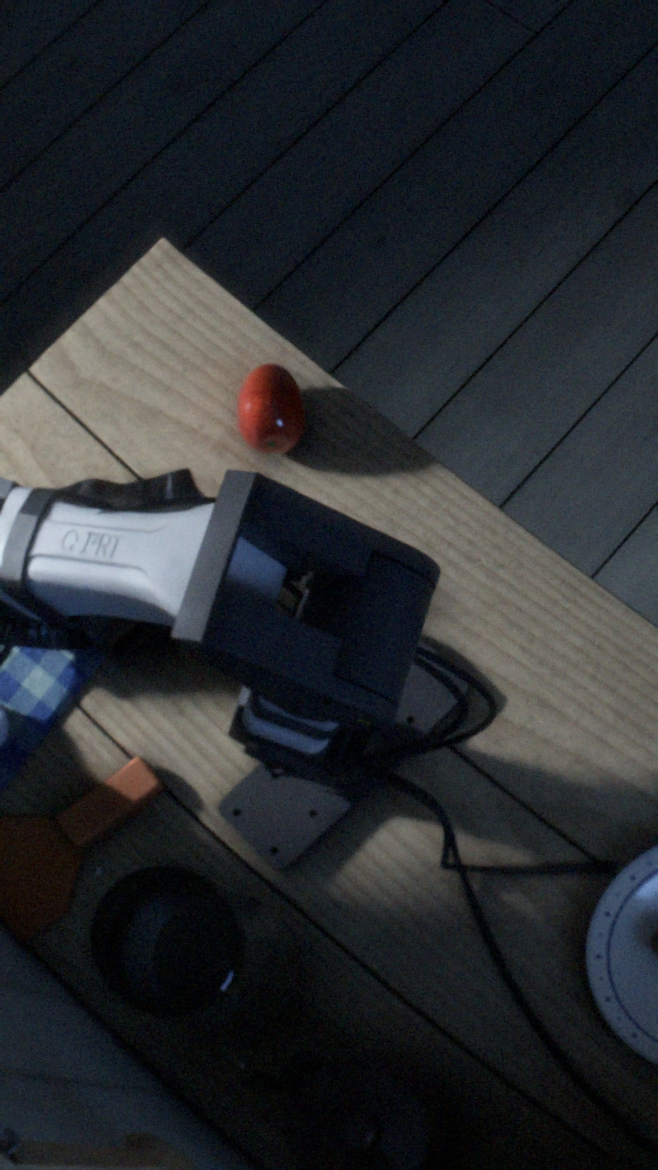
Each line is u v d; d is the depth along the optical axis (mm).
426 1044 1027
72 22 2518
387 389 2181
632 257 2286
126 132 2404
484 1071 1017
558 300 2251
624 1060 1022
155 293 1346
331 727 958
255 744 1018
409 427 2152
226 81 2451
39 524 859
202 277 1354
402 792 1127
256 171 2365
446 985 1051
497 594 1209
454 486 1256
